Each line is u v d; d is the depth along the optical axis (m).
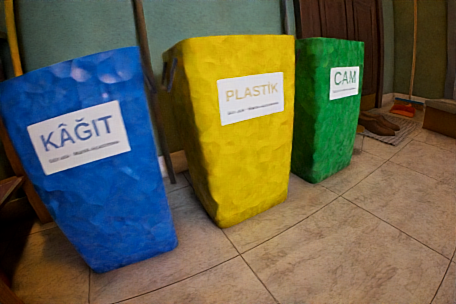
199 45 0.374
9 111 0.251
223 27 0.830
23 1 0.449
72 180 0.345
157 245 0.488
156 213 0.456
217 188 0.513
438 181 0.564
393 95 1.726
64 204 0.349
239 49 0.413
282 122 0.534
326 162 0.698
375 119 1.070
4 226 0.598
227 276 0.430
